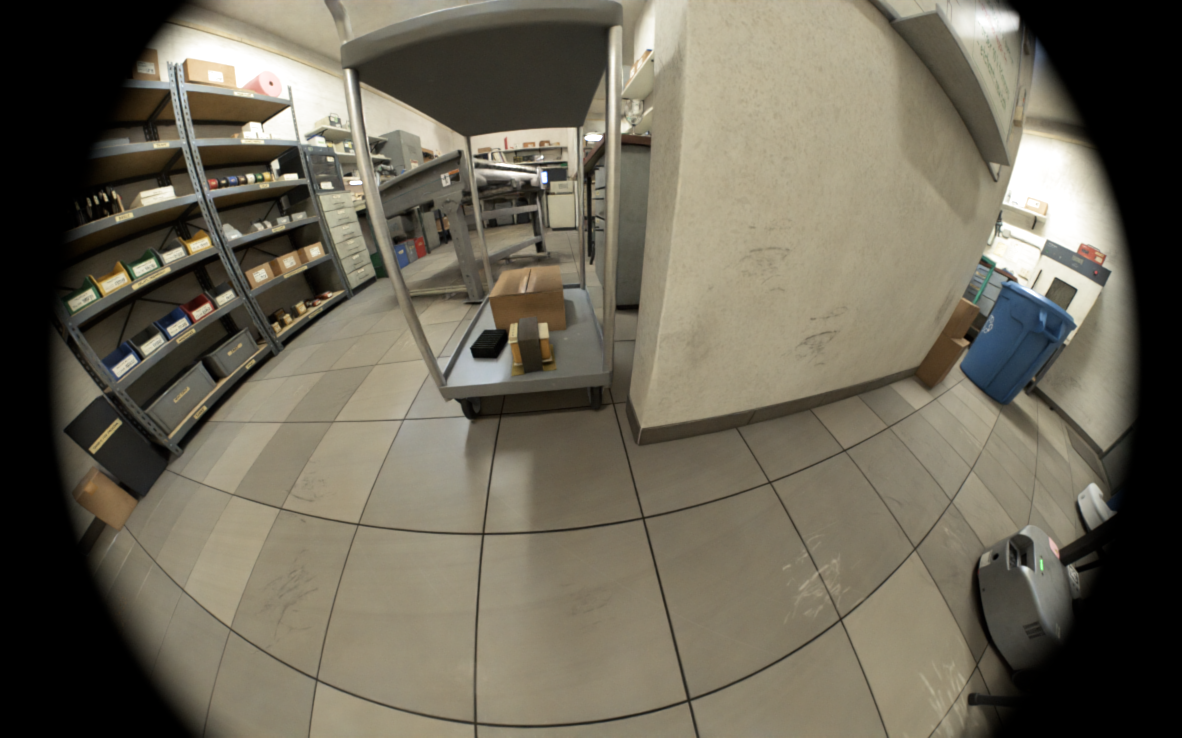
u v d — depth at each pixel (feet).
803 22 0.356
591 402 2.136
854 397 2.273
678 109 0.699
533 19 0.525
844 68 0.450
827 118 0.632
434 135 11.171
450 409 2.256
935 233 0.992
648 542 1.359
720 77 0.577
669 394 1.638
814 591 0.931
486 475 1.723
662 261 1.148
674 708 0.602
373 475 1.597
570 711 0.614
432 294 5.027
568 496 1.619
